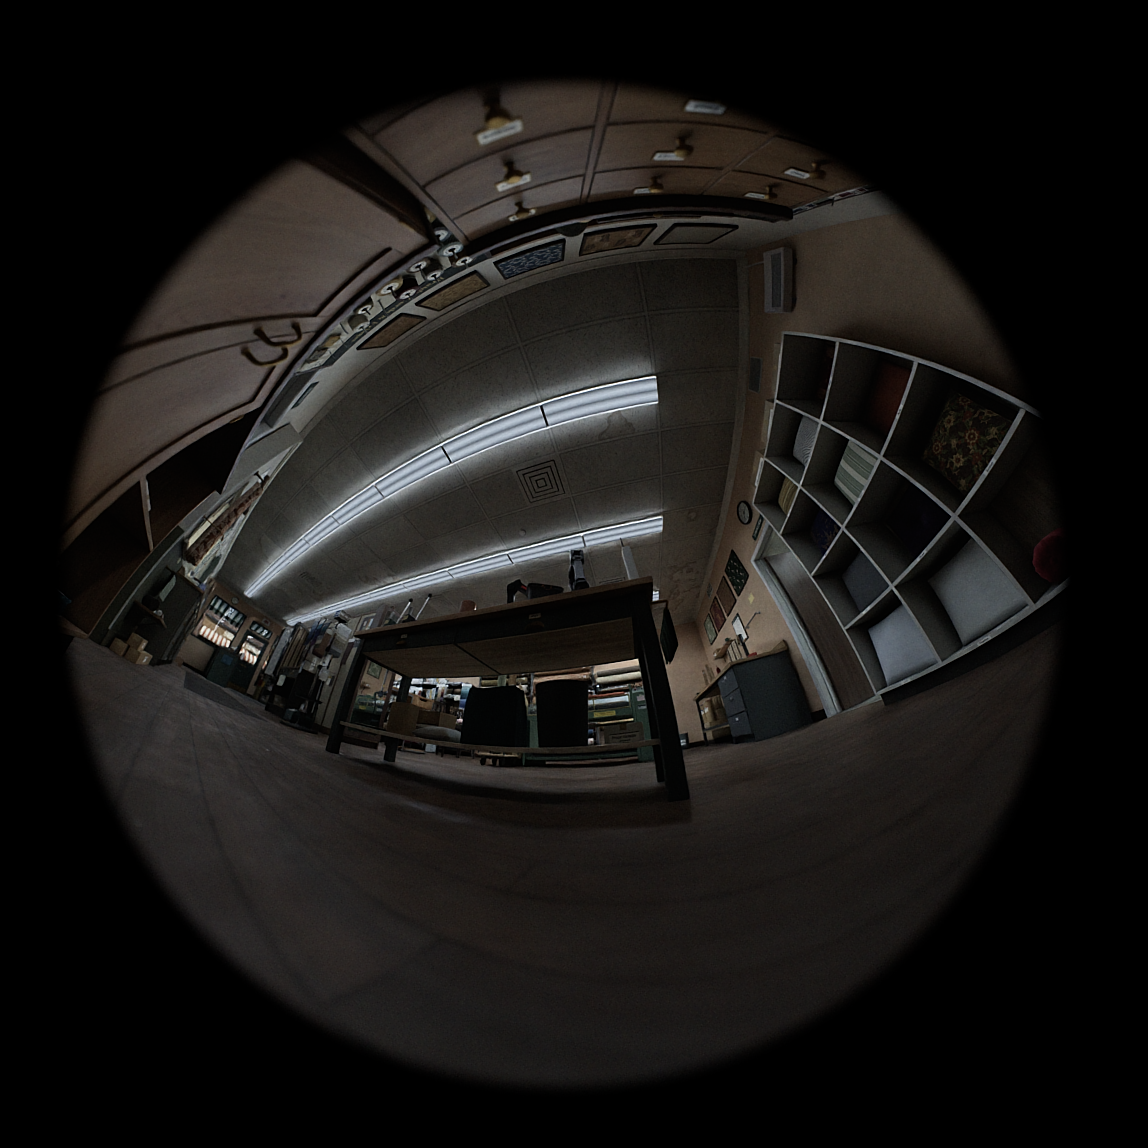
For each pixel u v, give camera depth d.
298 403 1.118
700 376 1.804
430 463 2.462
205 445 0.294
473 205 0.148
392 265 0.192
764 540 2.364
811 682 1.706
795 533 1.539
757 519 2.384
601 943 0.092
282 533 2.986
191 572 0.980
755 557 2.605
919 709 0.315
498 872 0.225
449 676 1.724
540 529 3.454
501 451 2.514
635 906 0.141
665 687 0.814
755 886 0.116
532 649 1.284
